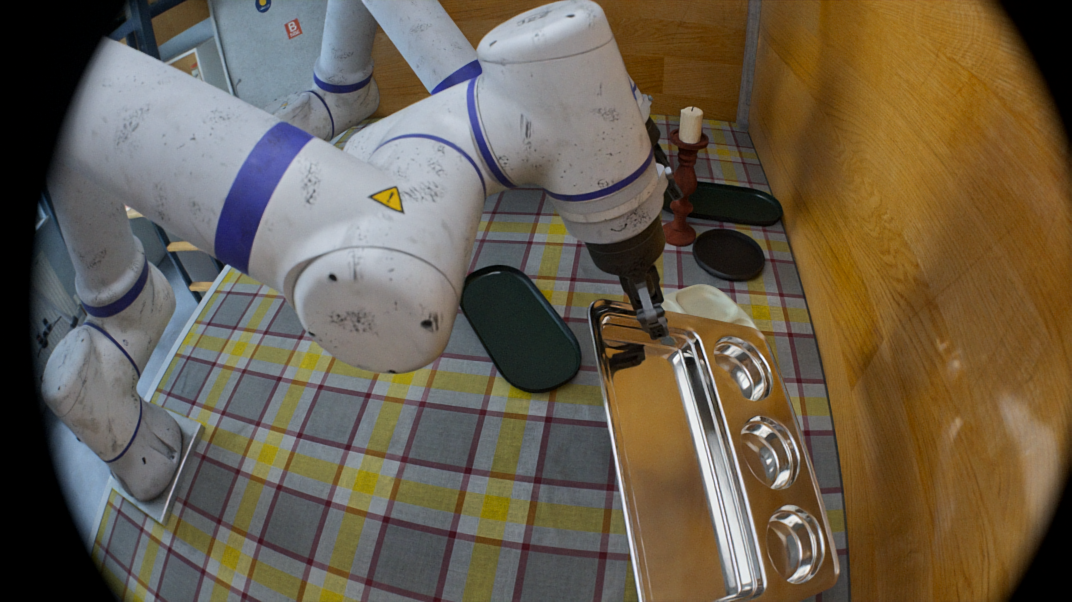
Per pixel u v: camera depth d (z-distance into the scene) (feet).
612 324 1.766
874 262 1.883
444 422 2.333
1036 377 0.760
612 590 1.738
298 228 0.767
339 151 0.863
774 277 2.942
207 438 2.216
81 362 1.372
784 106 3.181
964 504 0.990
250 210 0.726
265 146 0.737
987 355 1.016
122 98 0.559
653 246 1.451
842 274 2.254
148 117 0.598
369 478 2.113
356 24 2.812
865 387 1.891
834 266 2.366
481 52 1.015
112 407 1.574
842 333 2.216
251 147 0.720
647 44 4.089
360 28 2.868
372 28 2.977
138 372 1.850
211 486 2.004
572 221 1.353
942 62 1.134
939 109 1.228
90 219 1.266
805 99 2.715
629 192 1.244
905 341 1.568
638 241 1.407
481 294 2.918
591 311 1.695
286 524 1.909
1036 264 0.783
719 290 2.787
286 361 2.618
